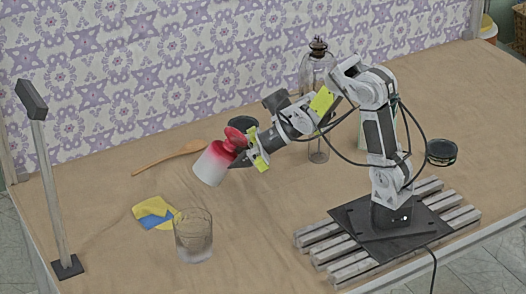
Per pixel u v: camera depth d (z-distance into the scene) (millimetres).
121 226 1819
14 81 1846
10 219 2944
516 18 3678
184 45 2049
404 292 2616
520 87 2325
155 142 2103
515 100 2264
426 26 2481
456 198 1828
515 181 1944
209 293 1640
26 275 2692
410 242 1696
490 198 1890
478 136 2111
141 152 2065
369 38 2378
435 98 2275
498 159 2023
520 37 3716
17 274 2695
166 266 1708
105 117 2032
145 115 2095
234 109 2235
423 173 1977
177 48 2043
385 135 1641
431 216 1767
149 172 1992
